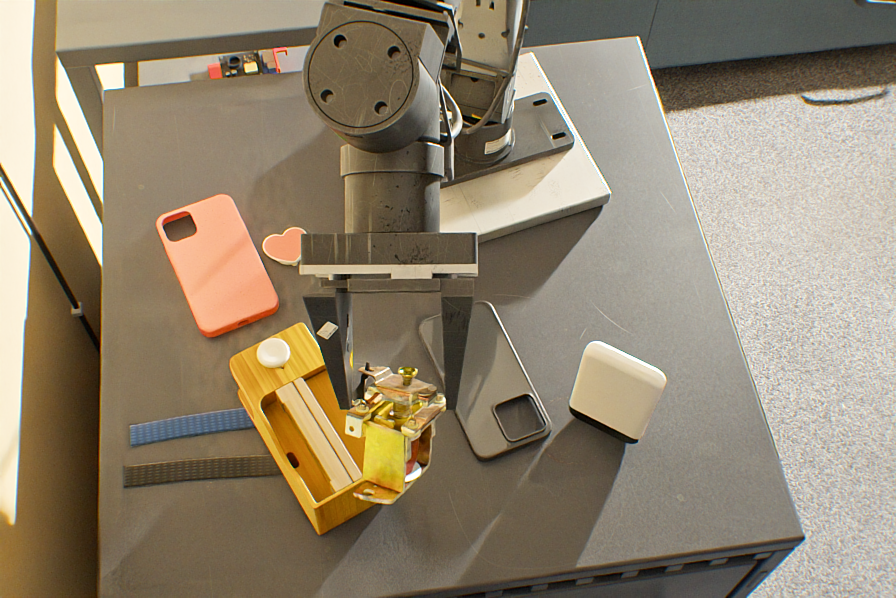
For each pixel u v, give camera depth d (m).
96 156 1.430
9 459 0.929
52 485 1.046
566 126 1.107
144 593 0.882
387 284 0.593
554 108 1.119
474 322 1.006
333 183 1.101
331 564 0.896
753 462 0.948
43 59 1.215
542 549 0.905
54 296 1.136
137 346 1.000
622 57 1.196
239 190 1.094
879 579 1.766
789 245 2.106
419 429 0.641
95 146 1.431
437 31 0.588
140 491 0.927
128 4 1.203
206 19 1.193
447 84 0.970
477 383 0.973
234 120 1.142
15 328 0.990
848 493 1.842
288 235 1.056
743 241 2.110
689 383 0.987
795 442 1.890
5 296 0.972
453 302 0.599
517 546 0.906
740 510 0.925
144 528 0.910
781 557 0.957
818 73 2.340
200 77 1.691
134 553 0.899
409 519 0.917
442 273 0.601
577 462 0.946
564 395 0.979
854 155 2.224
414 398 0.648
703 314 1.026
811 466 1.867
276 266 1.048
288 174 1.106
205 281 1.023
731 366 0.997
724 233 2.119
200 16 1.195
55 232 1.172
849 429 1.904
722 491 0.934
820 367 1.968
